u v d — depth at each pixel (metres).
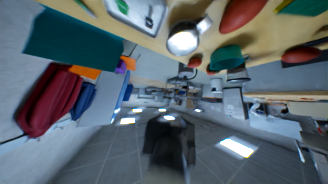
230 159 1.495
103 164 1.170
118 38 0.491
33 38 0.337
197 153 1.583
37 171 0.690
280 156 1.711
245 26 0.173
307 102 0.645
